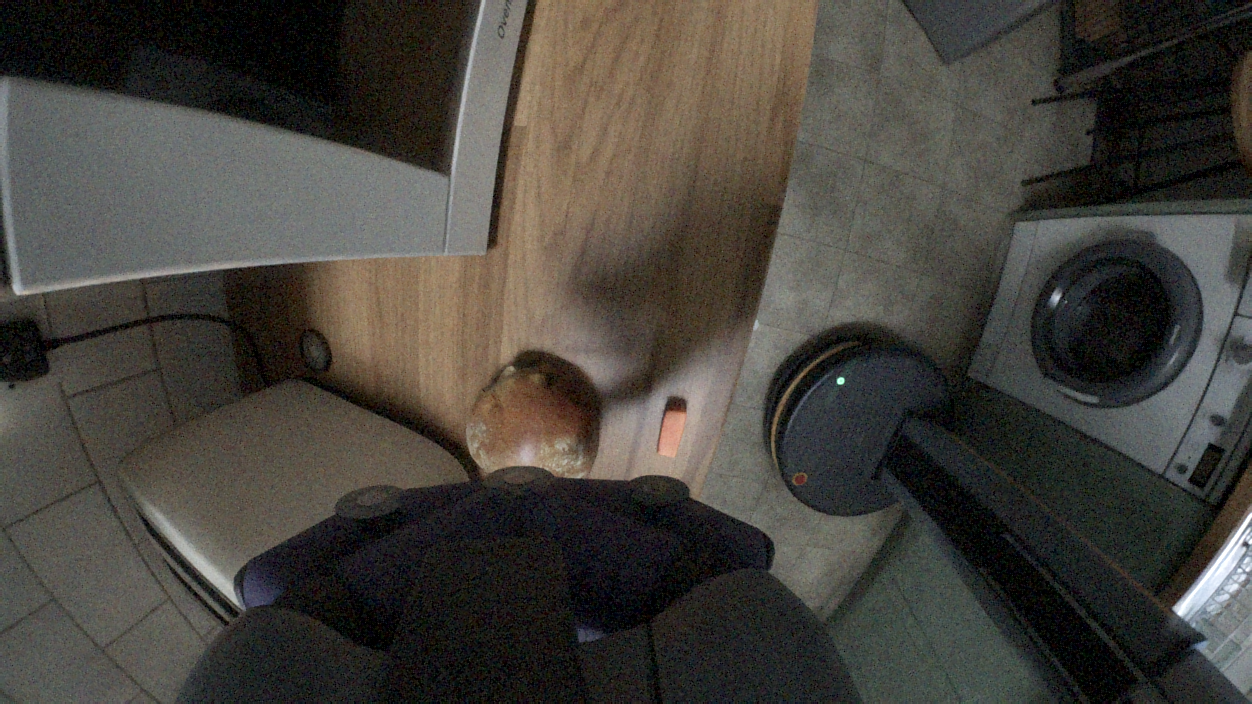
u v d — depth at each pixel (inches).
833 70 32.70
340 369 11.44
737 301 8.63
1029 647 12.43
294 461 7.65
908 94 31.68
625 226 8.53
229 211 2.60
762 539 2.96
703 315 8.87
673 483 3.91
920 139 33.04
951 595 30.86
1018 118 28.90
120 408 7.64
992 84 28.50
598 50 7.31
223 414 8.01
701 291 8.71
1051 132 28.08
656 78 7.35
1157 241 14.77
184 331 10.18
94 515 6.31
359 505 2.82
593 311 9.29
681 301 8.86
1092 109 25.05
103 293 6.62
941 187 34.17
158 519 4.62
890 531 48.42
